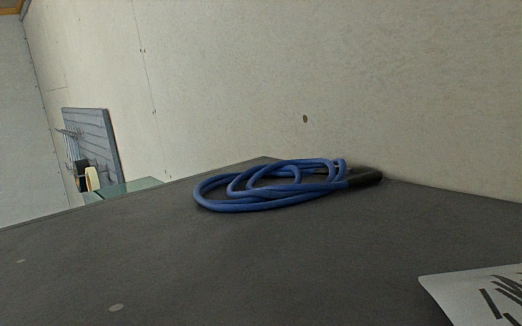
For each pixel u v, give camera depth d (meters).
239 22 0.659
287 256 0.326
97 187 1.586
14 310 0.311
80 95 1.878
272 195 0.445
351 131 0.509
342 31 0.483
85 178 1.739
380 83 0.455
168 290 0.304
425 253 0.297
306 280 0.287
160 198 0.536
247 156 0.739
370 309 0.245
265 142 0.678
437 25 0.385
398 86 0.436
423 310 0.236
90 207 0.546
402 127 0.444
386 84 0.449
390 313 0.238
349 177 0.495
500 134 0.360
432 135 0.416
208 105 0.820
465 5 0.359
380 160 0.481
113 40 1.251
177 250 0.370
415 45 0.408
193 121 0.899
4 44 3.004
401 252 0.304
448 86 0.390
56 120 2.763
